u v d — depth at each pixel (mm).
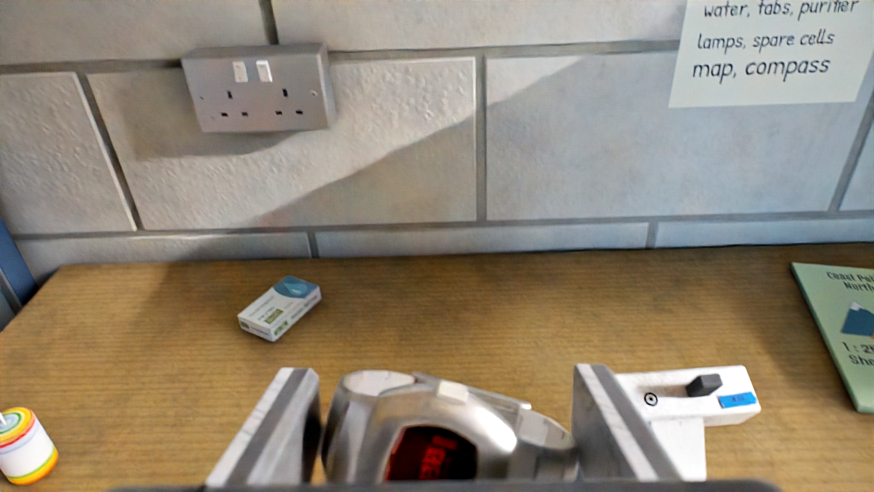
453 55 647
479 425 119
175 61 653
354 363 623
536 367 608
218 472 100
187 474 519
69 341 669
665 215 759
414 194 740
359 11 618
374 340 651
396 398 121
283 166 720
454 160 713
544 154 709
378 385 160
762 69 647
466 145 702
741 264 740
